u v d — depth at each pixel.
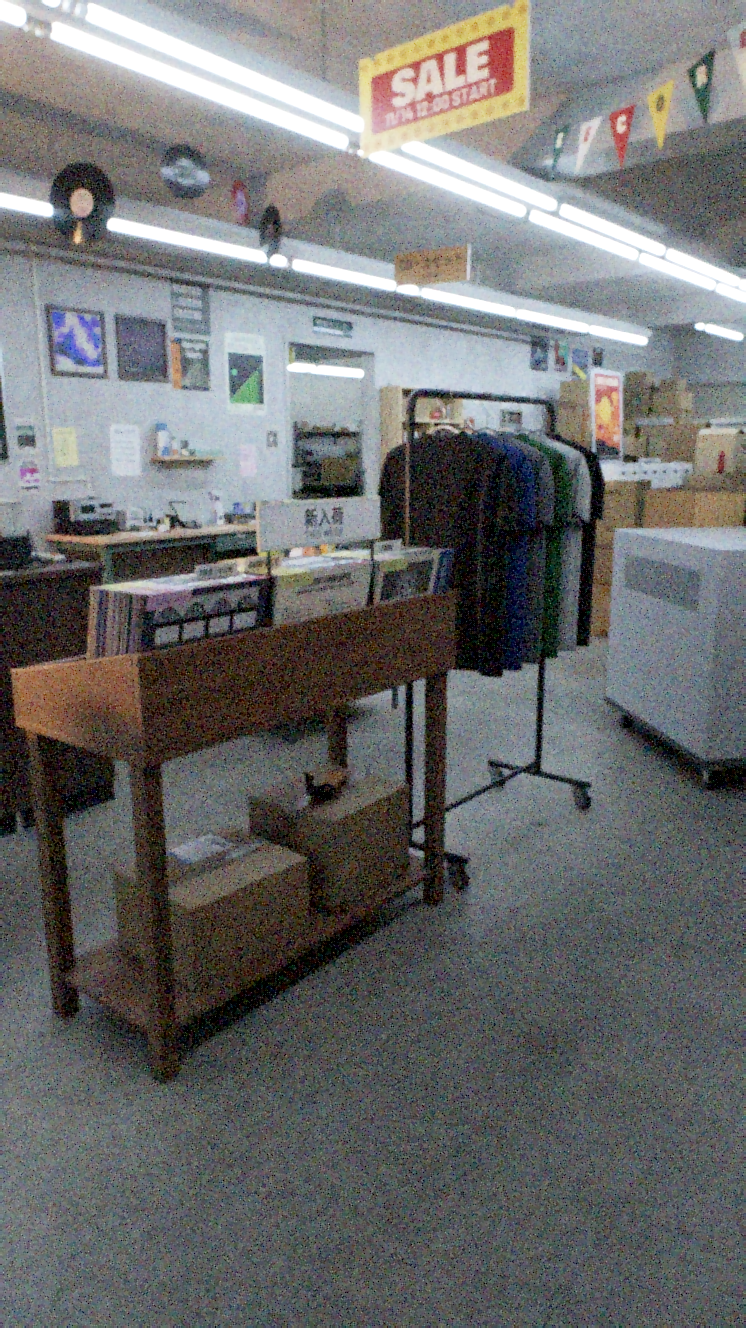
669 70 3.456
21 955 2.410
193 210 5.157
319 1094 1.878
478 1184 1.644
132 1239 1.533
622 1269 1.471
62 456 5.200
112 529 5.135
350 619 2.135
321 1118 1.810
